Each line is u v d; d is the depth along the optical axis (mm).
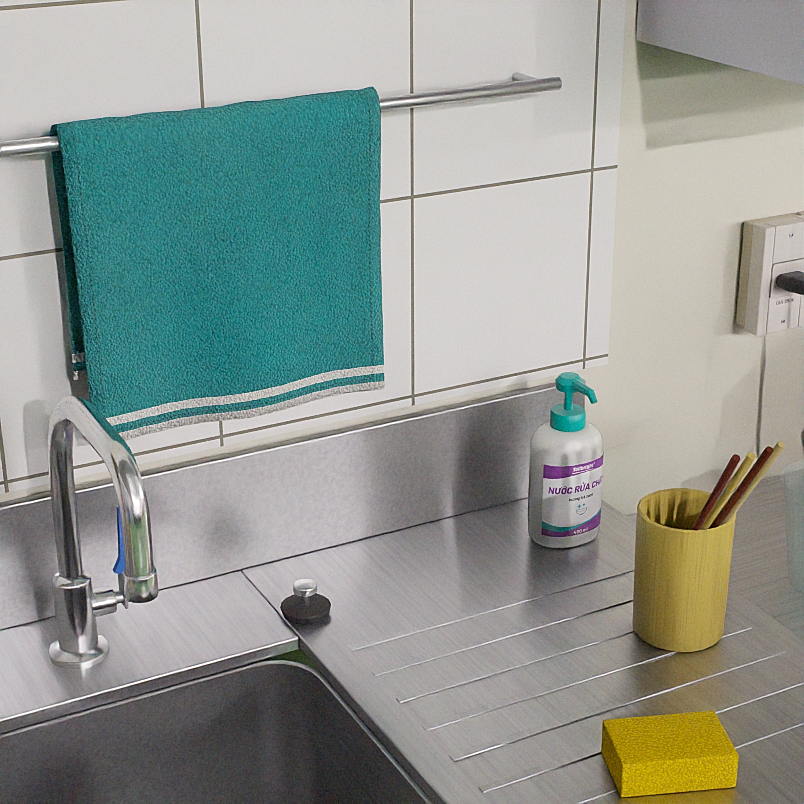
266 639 1378
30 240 1289
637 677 1319
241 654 1359
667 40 1468
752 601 1551
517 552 1522
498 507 1611
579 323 1590
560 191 1522
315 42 1347
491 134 1462
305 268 1353
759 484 1792
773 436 1795
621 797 1171
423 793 1200
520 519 1586
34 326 1317
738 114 1607
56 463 1275
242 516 1473
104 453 1115
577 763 1210
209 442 1435
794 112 1641
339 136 1323
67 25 1242
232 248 1309
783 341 1749
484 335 1539
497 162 1476
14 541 1371
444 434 1551
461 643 1370
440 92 1370
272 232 1324
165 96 1300
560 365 1597
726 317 1696
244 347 1344
